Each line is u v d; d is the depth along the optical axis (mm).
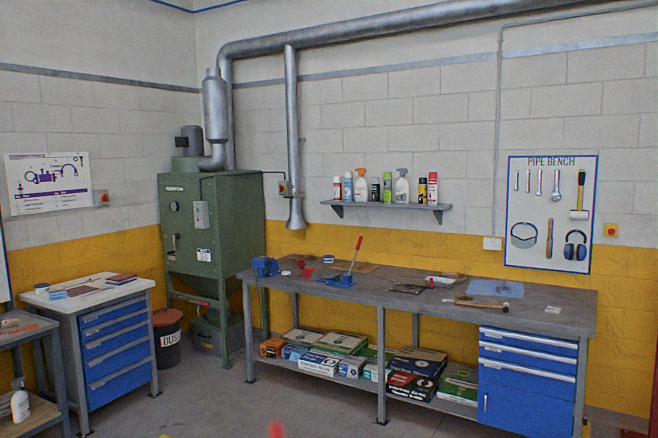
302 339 3834
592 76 2771
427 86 3297
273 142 4081
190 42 4330
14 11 3042
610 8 2658
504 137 3080
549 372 2452
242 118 4224
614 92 2726
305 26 3740
